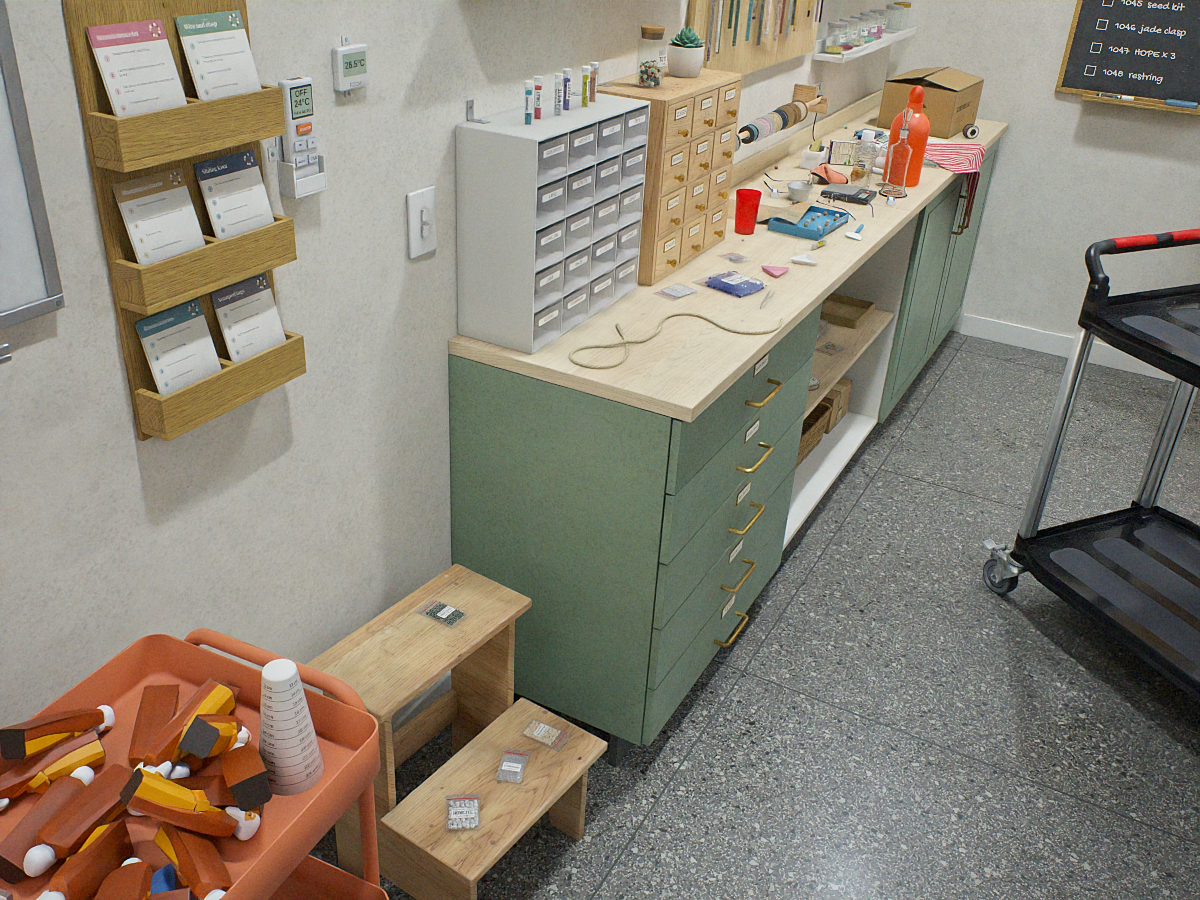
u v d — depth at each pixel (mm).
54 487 1382
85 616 1485
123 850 1163
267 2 1471
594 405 1978
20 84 1176
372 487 2003
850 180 3306
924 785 2350
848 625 2833
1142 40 3918
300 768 1267
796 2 3061
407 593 2216
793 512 3107
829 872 2133
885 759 2412
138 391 1437
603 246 2248
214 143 1378
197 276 1414
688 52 2404
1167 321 2526
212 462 1619
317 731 1363
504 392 2070
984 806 2305
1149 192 4117
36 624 1416
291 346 1610
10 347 1273
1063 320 4459
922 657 2733
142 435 1471
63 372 1346
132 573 1539
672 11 2551
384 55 1707
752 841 2191
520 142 1864
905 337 3603
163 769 1226
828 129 3853
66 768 1253
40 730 1231
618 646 2196
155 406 1429
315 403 1792
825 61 3663
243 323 1556
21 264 1240
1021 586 3029
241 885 1095
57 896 1047
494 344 2075
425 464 2142
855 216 2966
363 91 1687
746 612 2860
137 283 1344
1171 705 2620
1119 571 2787
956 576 3056
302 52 1552
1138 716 2580
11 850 1138
